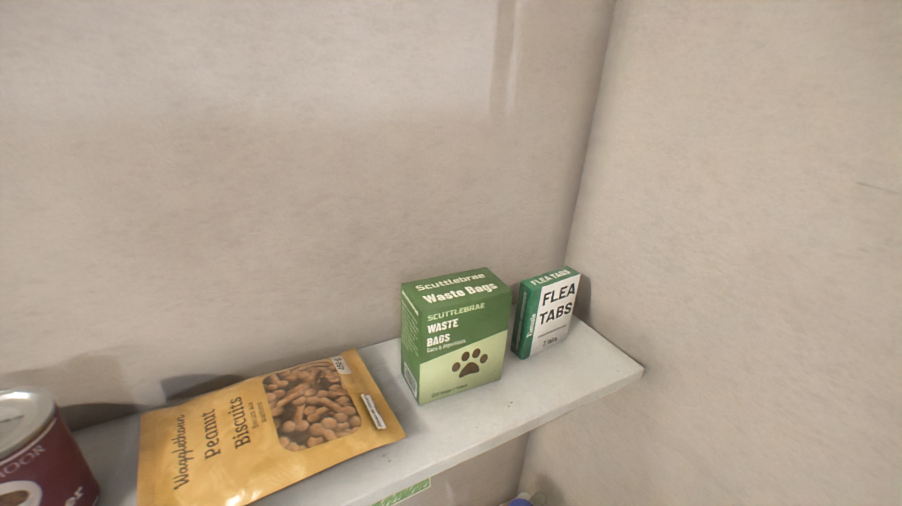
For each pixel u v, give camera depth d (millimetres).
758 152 421
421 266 557
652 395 592
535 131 552
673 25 471
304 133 414
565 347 591
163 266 404
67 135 330
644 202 545
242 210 417
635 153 543
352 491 388
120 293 396
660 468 603
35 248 350
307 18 374
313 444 383
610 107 563
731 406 495
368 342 569
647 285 565
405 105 452
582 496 773
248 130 389
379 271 528
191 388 472
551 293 534
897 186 340
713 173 463
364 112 434
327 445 387
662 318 554
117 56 324
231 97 372
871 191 354
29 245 347
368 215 487
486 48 469
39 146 324
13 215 334
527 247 641
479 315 460
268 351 500
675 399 560
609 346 598
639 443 629
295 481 370
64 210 349
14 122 312
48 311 374
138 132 350
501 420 471
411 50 430
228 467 357
